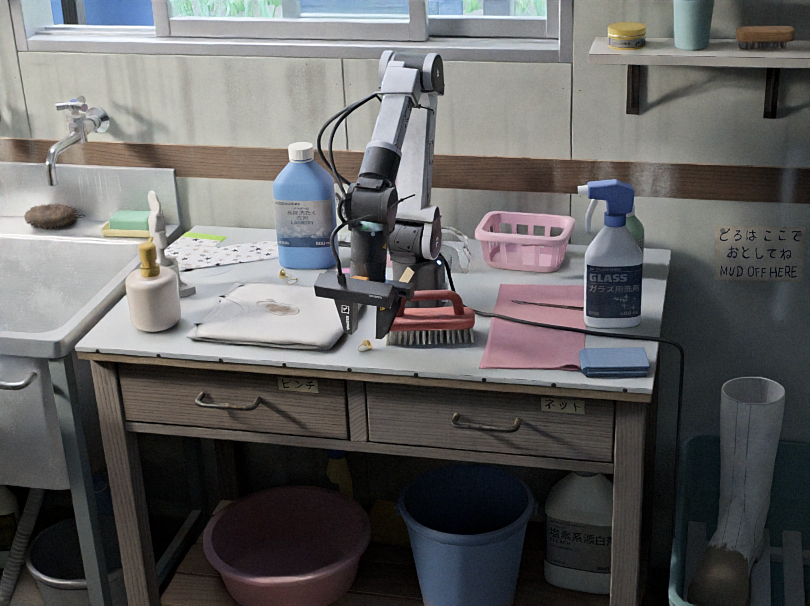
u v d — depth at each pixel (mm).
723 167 2414
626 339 2169
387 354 2153
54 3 4413
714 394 2611
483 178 2528
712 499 2624
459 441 2162
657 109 2398
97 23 4437
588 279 2179
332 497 2720
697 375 2602
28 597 2918
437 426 2160
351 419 2194
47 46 2622
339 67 2502
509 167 2507
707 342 2568
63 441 2332
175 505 2963
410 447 2191
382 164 2070
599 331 2199
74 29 2680
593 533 2503
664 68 2364
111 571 2623
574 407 2087
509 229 2562
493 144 2497
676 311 2555
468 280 2406
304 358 2152
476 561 2395
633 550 2171
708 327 2554
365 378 2125
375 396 2163
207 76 2570
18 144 2727
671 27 2331
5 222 2756
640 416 2065
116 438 2315
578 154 2467
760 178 2407
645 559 2664
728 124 2381
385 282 2118
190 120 2618
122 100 2633
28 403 2333
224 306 2331
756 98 2350
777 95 2332
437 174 2546
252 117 2585
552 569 2573
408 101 2120
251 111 2580
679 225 2481
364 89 2509
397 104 2115
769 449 2259
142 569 2429
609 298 2181
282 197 2421
